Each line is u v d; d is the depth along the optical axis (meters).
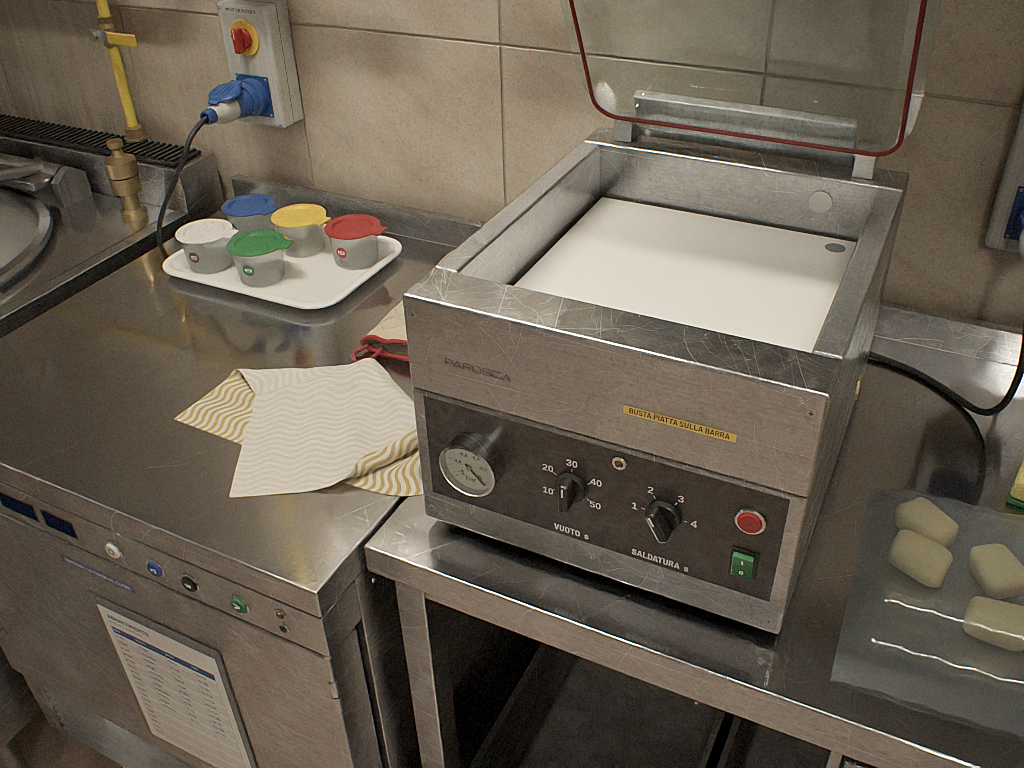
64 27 1.826
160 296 1.500
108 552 1.129
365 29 1.516
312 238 1.653
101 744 1.612
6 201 1.708
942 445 1.137
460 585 0.977
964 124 1.179
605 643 0.918
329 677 1.050
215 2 1.623
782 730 0.902
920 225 1.273
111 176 1.686
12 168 1.760
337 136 1.658
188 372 1.315
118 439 1.191
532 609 0.944
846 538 1.011
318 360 1.331
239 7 1.531
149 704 1.348
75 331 1.417
